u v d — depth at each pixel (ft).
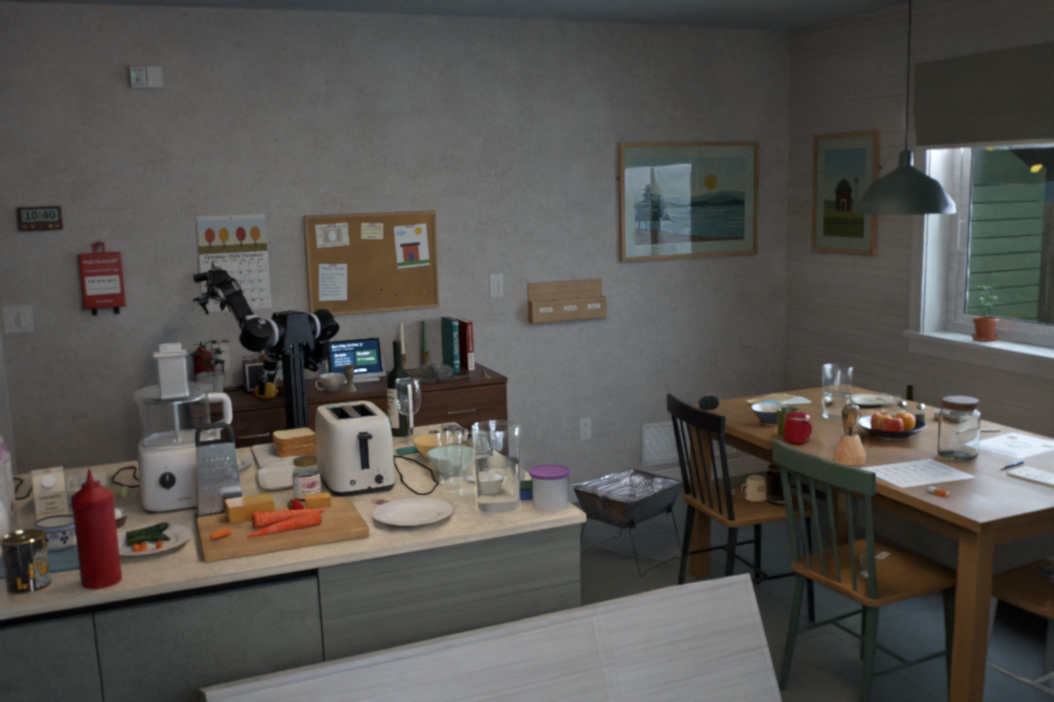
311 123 14.151
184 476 7.631
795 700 10.127
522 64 15.248
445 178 15.049
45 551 6.185
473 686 5.885
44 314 13.164
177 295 13.796
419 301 15.141
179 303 13.823
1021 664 10.675
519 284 15.788
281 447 9.020
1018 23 12.619
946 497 9.094
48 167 12.913
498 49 15.063
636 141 16.210
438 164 14.973
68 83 12.853
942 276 14.717
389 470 8.007
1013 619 11.777
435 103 14.811
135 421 13.830
